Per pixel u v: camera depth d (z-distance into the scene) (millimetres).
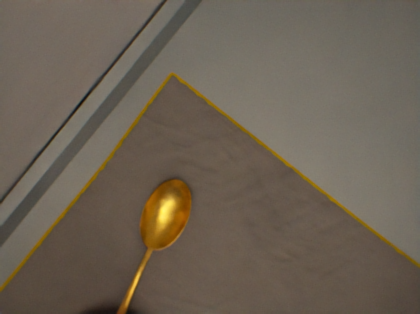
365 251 997
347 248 997
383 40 1016
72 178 1005
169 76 1013
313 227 999
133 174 1004
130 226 1000
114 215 1001
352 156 1006
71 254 998
